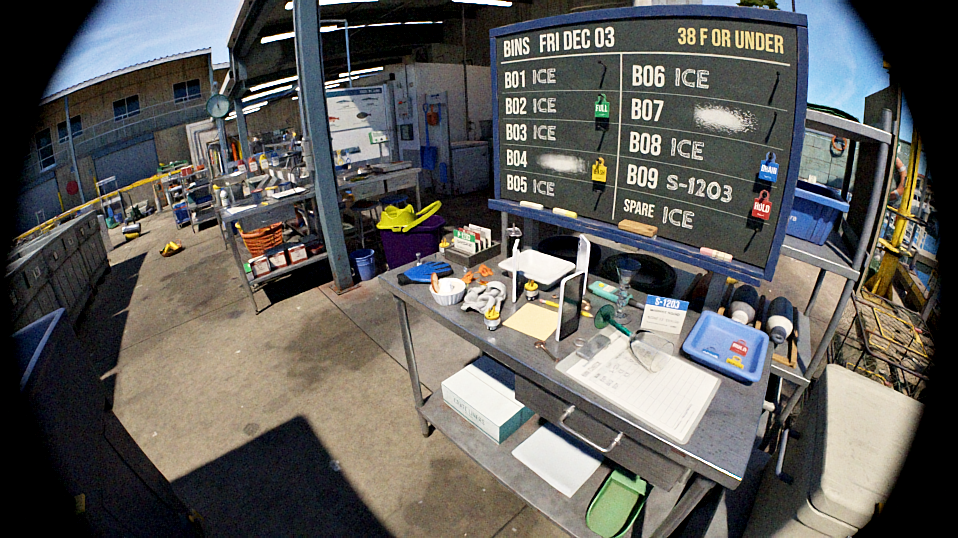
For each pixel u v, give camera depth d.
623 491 1.016
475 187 5.964
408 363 1.339
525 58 1.020
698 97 0.695
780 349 0.976
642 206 0.933
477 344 0.857
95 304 2.860
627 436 0.622
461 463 1.432
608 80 0.856
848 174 0.820
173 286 3.212
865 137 0.518
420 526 1.154
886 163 0.494
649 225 0.922
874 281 2.254
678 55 0.684
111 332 2.320
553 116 1.039
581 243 0.968
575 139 1.015
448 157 5.393
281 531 1.071
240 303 2.806
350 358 2.122
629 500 0.980
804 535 0.339
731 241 0.765
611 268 1.514
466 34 6.633
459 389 1.392
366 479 1.348
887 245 1.949
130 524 0.480
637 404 0.603
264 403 1.736
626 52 0.781
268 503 1.181
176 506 0.855
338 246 2.782
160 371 1.904
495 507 1.226
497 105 1.180
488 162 5.984
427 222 3.189
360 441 1.541
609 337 0.801
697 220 0.821
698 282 1.311
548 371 0.719
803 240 0.835
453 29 6.825
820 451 0.396
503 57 1.080
